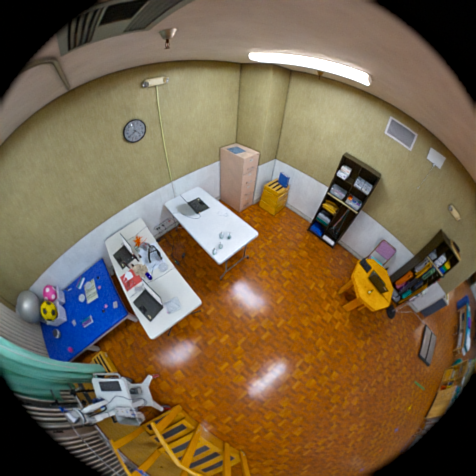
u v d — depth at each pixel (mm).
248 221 3626
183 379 1747
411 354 1603
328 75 1377
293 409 1471
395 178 1791
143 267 1996
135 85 1227
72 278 1964
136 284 1873
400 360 1615
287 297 2633
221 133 2790
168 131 2055
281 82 1989
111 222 2206
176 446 825
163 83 1418
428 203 1440
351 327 2253
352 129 1922
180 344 2078
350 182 2301
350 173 2380
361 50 274
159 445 806
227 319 2380
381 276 2048
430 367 1109
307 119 2380
